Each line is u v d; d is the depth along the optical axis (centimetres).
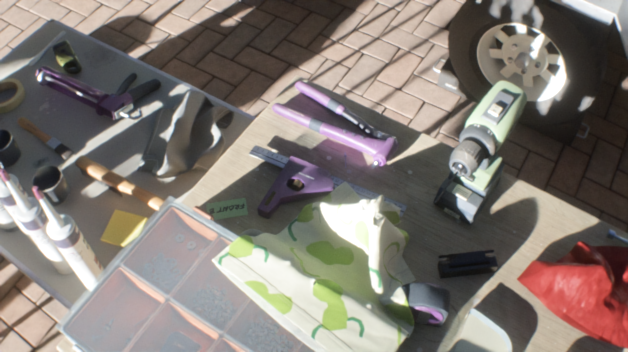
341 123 113.8
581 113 219.6
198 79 243.3
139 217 121.5
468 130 84.9
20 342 176.2
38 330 179.0
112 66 149.0
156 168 128.2
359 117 112.1
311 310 83.5
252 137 111.7
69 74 147.6
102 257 116.8
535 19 188.7
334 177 105.0
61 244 96.7
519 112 87.8
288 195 101.5
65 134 135.7
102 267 110.8
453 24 211.5
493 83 221.9
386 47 254.7
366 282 92.1
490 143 83.8
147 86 140.7
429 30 261.7
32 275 114.0
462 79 227.9
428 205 103.0
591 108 235.6
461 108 234.3
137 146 133.5
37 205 98.6
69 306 110.3
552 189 211.6
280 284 85.9
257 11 269.1
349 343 80.7
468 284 94.2
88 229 120.6
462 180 98.9
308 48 254.2
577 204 207.7
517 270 95.5
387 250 90.4
